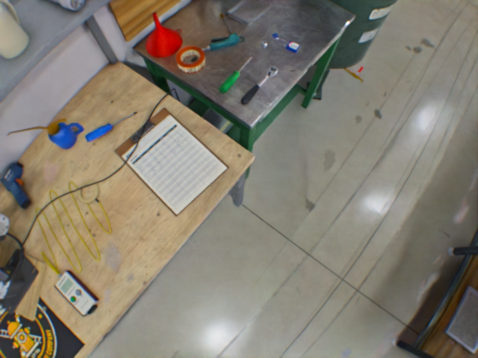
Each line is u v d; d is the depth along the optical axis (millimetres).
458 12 2340
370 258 1715
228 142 937
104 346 1546
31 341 752
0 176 887
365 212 1790
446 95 2045
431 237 1748
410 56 2134
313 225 1767
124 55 1082
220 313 1626
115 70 1010
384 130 1941
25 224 855
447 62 2142
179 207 878
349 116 1963
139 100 975
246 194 1812
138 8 920
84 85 1008
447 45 2200
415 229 1762
